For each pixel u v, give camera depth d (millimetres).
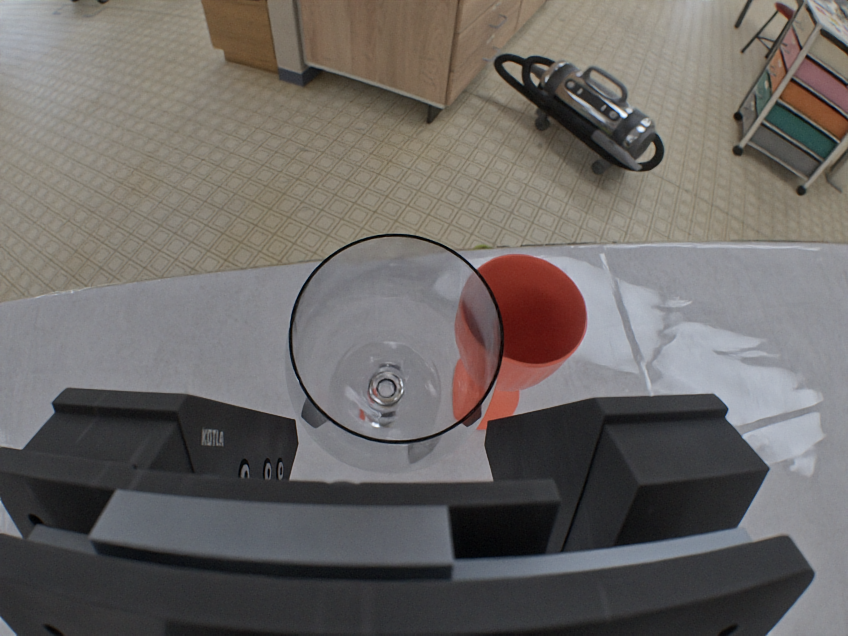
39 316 460
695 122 1873
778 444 443
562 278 319
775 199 1697
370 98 1749
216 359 453
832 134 1502
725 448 64
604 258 536
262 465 114
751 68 2261
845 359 499
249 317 475
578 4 2324
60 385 426
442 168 1589
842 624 344
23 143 1614
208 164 1553
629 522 62
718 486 60
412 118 1704
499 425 142
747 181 1725
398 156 1604
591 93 1475
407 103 1745
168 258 1369
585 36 2132
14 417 405
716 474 59
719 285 533
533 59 1595
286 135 1631
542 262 320
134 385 434
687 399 73
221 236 1414
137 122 1658
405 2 1281
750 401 465
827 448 442
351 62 1587
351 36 1483
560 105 1539
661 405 72
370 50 1504
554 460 92
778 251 572
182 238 1405
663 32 2290
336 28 1478
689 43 2273
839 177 1761
